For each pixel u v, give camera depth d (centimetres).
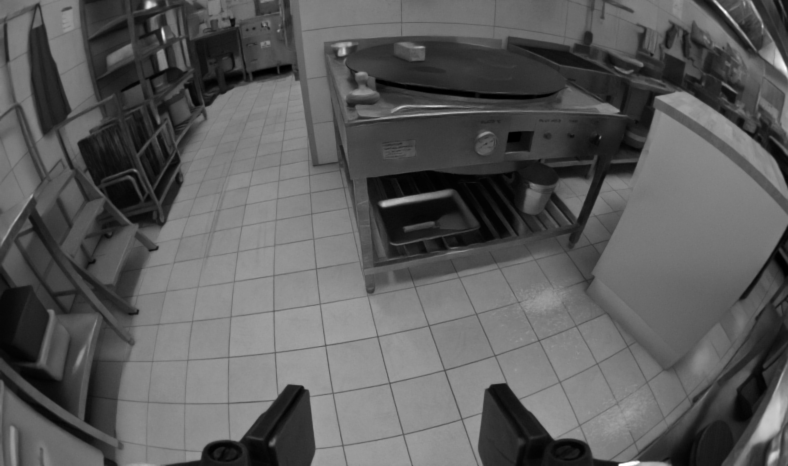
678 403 80.8
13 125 66.8
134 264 147.1
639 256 99.0
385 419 96.2
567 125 96.8
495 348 114.7
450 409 98.1
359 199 101.3
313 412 97.6
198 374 104.6
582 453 5.6
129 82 199.2
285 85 362.7
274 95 335.3
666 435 60.0
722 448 40.6
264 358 112.5
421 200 152.7
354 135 85.1
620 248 106.6
